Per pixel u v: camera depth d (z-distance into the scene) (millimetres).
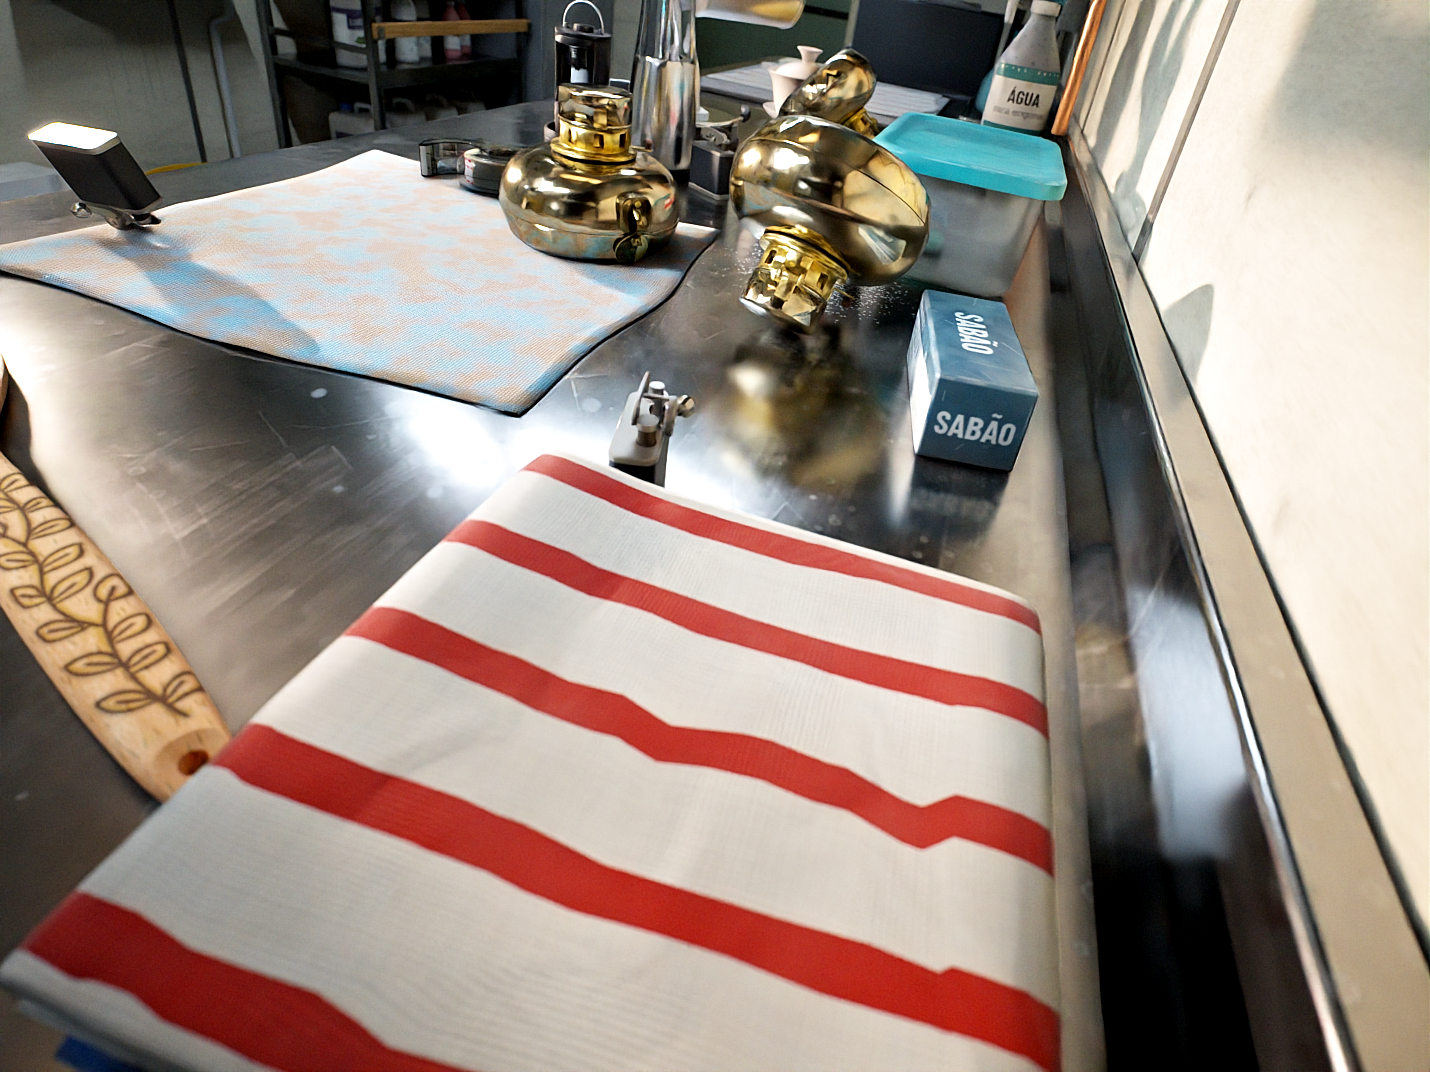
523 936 129
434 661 169
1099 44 1112
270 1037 111
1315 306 242
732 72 1350
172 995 113
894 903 141
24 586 206
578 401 355
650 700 174
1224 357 306
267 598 231
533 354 383
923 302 419
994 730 177
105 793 177
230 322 363
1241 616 202
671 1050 118
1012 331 393
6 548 216
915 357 404
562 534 211
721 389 385
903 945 135
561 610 190
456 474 296
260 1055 110
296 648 218
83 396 301
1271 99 333
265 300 388
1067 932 184
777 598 208
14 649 204
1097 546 306
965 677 190
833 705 180
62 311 351
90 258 397
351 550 253
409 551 257
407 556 255
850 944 135
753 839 150
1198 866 172
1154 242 471
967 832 155
